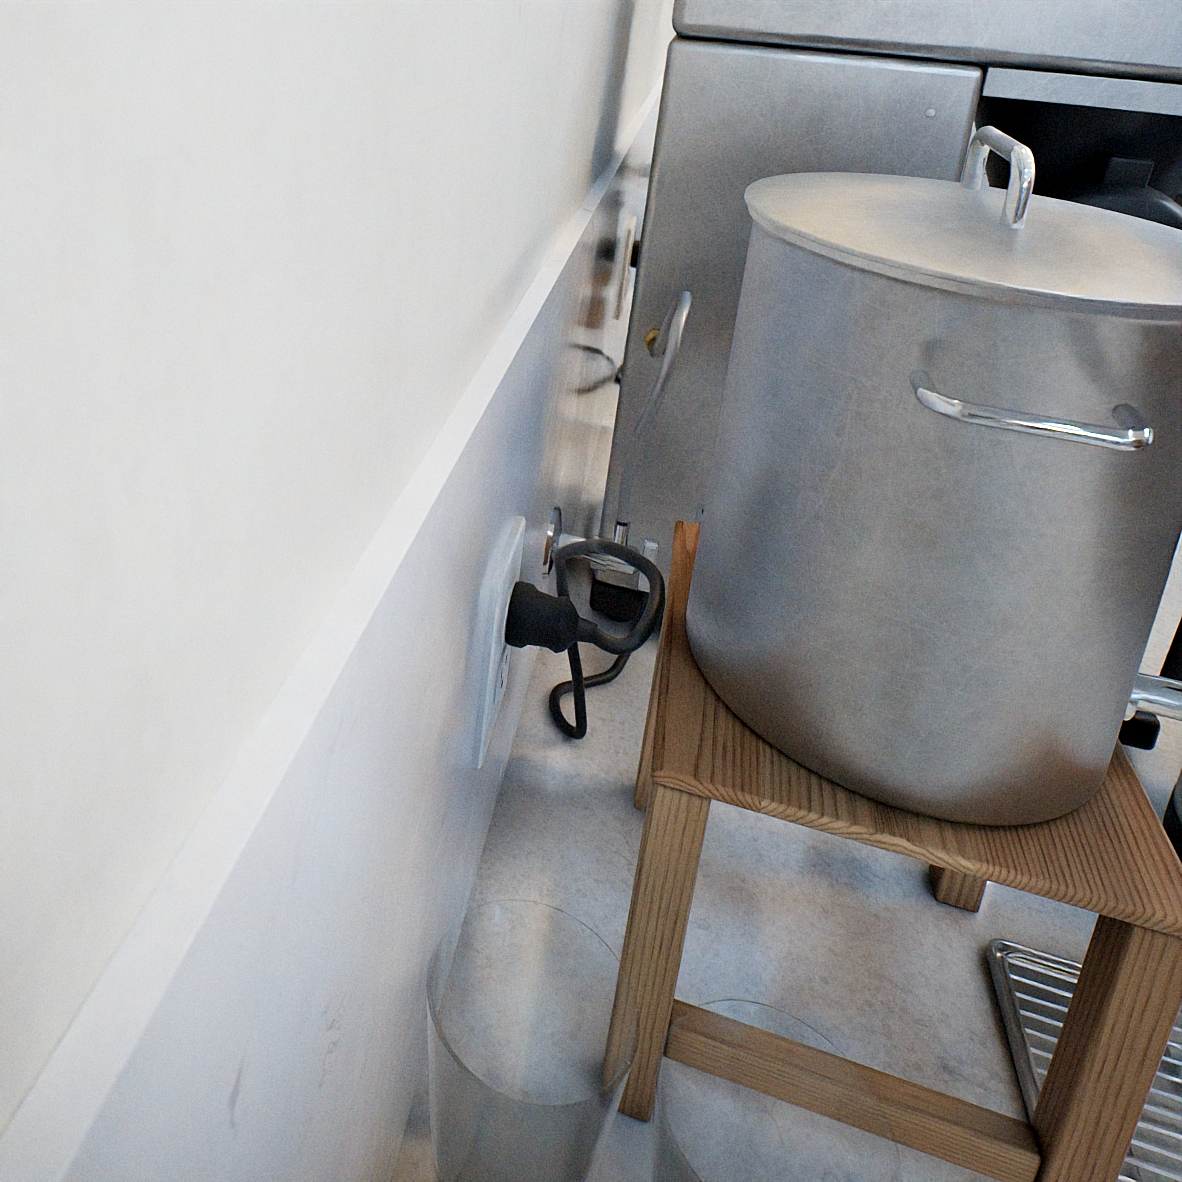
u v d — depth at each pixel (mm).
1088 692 428
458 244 379
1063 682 423
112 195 149
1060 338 383
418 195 314
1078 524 402
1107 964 428
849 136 739
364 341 282
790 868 670
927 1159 510
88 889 173
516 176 479
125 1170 176
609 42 800
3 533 135
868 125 734
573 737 760
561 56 562
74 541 153
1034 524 403
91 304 148
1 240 126
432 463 371
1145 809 461
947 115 716
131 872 189
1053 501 400
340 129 238
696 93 766
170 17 157
